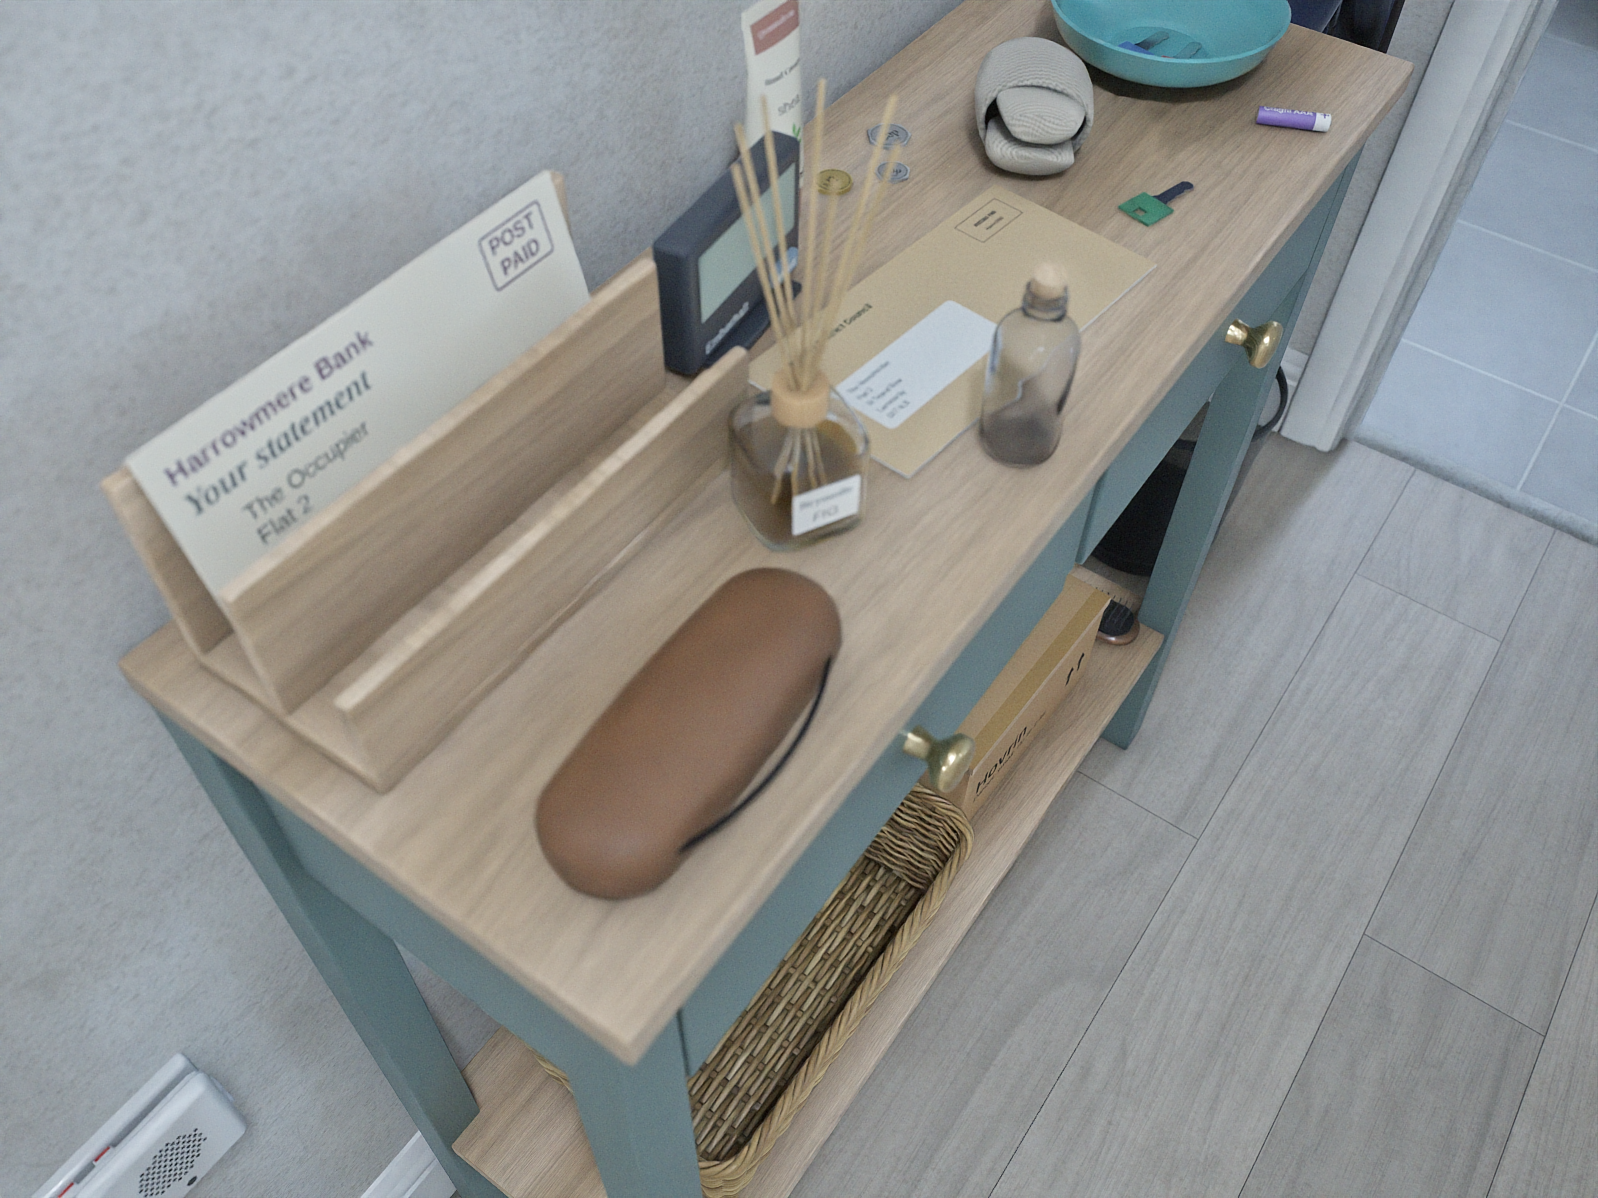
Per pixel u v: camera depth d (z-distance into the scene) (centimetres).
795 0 68.4
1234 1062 127.3
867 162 80.2
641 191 75.5
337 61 54.4
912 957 111.4
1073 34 83.0
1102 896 137.8
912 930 99.3
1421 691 154.6
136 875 67.1
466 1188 110.6
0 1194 69.9
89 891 64.9
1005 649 73.0
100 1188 71.8
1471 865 140.7
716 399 60.0
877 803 65.2
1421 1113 124.6
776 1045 105.8
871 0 86.5
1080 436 65.9
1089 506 76.2
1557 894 138.8
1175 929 135.7
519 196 58.3
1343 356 167.6
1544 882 139.6
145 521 49.7
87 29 45.3
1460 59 137.6
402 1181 109.4
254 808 62.6
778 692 51.8
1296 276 95.4
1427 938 135.5
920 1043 128.0
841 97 84.7
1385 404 184.7
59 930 64.4
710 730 50.1
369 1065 97.6
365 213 59.4
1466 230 209.9
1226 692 154.1
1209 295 72.9
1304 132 83.0
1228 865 140.3
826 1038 94.0
